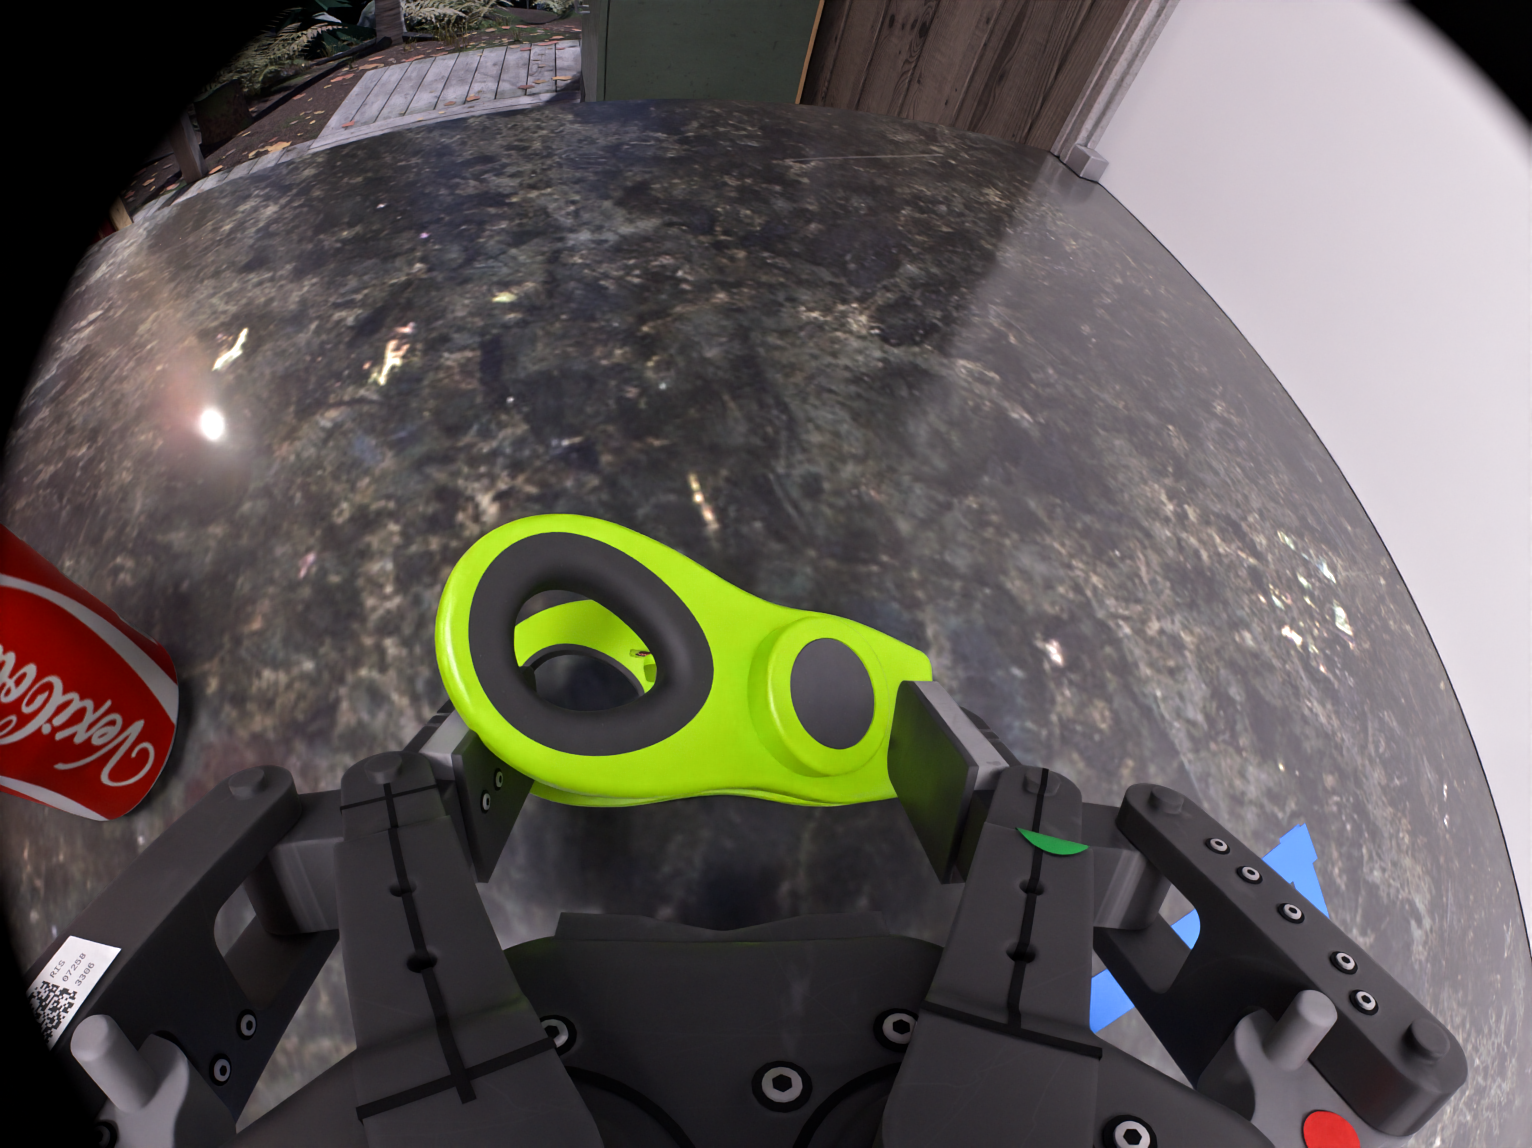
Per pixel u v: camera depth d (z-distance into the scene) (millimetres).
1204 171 368
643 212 268
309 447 174
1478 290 220
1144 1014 70
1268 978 52
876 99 886
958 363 273
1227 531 285
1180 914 197
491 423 197
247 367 176
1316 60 230
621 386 218
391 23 1833
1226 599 264
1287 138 289
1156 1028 68
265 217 210
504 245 236
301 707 145
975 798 88
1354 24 187
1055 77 540
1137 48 345
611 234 255
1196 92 332
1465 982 229
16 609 59
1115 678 226
